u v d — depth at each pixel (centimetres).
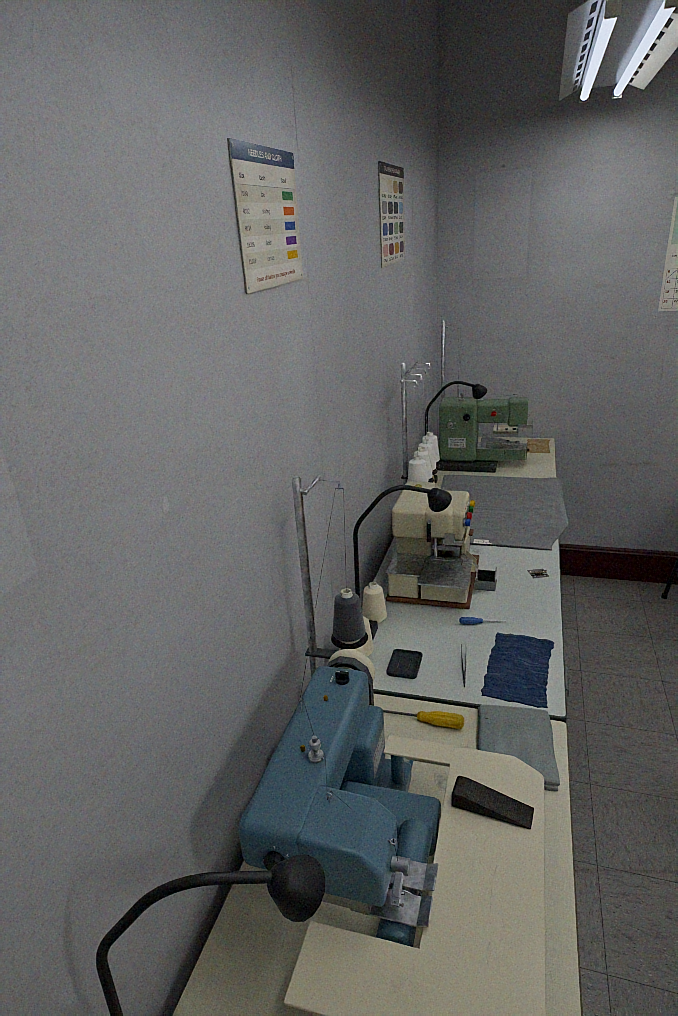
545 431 313.7
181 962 98.9
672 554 319.4
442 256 294.8
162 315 82.9
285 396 125.5
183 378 88.7
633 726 238.4
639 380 292.4
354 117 158.4
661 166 258.5
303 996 81.0
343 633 132.7
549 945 96.6
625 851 193.1
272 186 112.7
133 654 81.2
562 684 148.7
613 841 196.2
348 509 174.9
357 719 111.8
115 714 78.4
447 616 177.0
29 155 60.5
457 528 184.2
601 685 259.8
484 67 261.9
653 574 326.0
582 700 252.5
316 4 129.3
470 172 278.1
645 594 318.2
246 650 114.8
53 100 63.1
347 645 134.2
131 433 78.0
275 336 118.9
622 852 192.8
